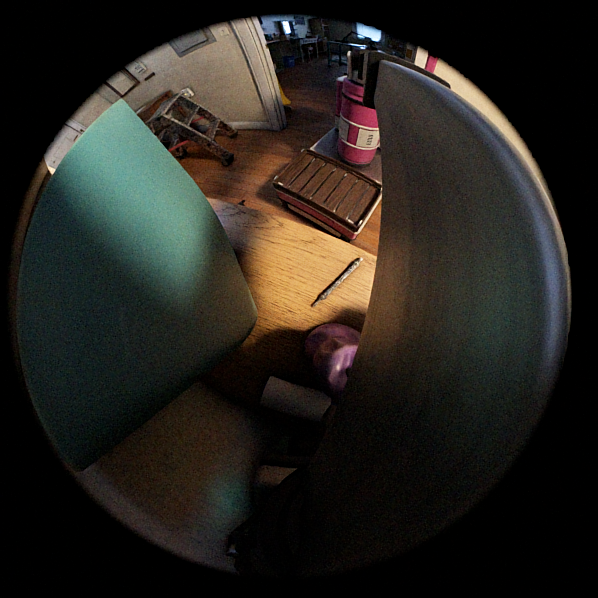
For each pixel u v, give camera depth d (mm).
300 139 1094
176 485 79
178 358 53
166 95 516
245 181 1146
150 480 65
